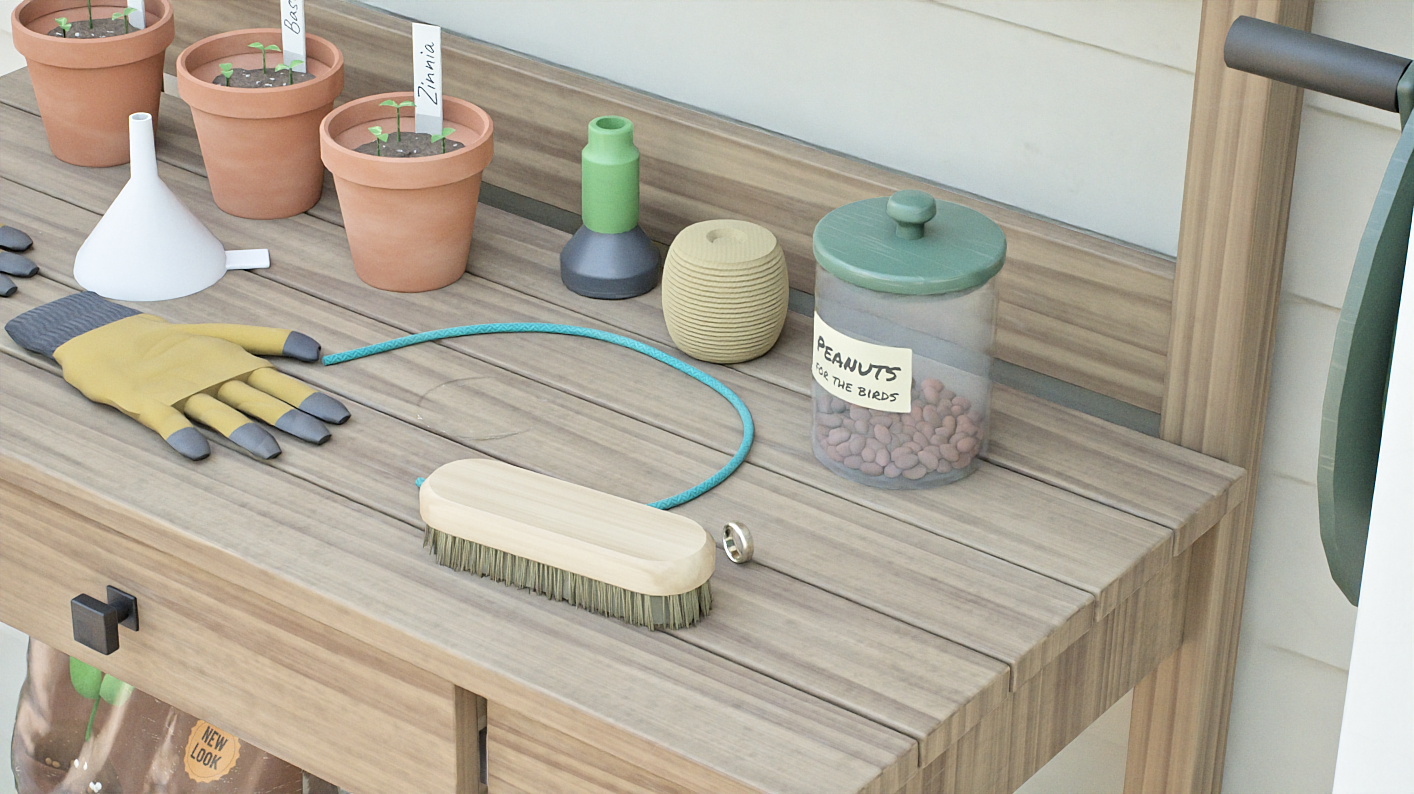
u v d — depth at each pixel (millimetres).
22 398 1774
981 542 1655
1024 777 1682
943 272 1640
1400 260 1331
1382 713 425
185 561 1660
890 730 1500
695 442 1750
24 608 1788
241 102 1927
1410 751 420
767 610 1592
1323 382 1774
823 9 1891
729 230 1825
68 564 1745
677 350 1840
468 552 1613
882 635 1574
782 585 1613
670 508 1680
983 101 1843
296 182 1976
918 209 1659
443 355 1829
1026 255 1790
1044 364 1812
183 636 1705
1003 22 1817
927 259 1653
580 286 1895
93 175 2039
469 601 1594
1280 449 1806
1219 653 1818
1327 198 1727
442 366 1817
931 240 1672
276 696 1675
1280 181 1682
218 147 1959
